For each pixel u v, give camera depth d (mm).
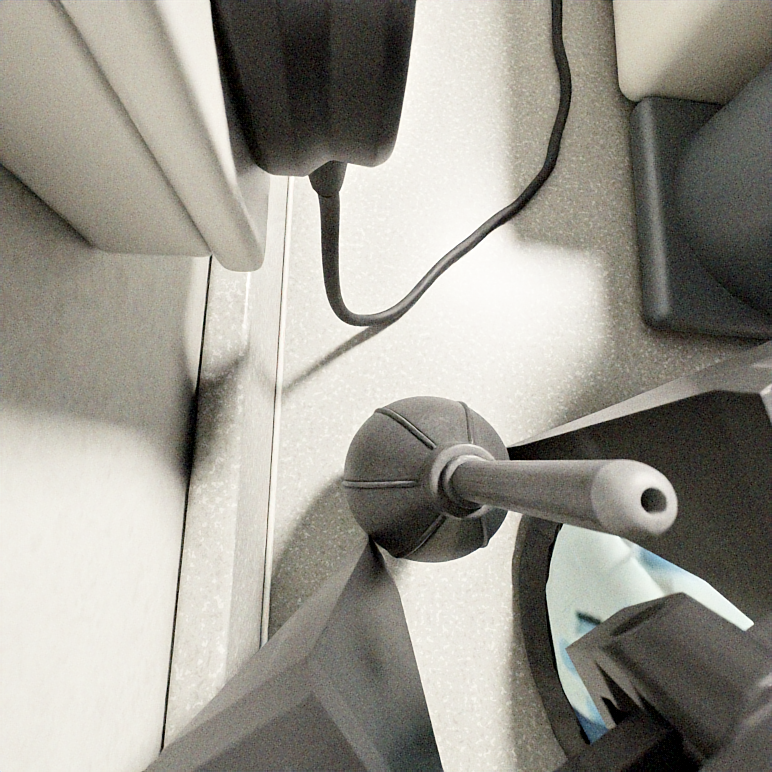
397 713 67
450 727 169
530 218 220
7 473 60
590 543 153
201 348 139
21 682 63
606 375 205
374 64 52
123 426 91
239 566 130
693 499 72
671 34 192
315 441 188
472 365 201
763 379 55
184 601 117
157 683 112
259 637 166
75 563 76
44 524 67
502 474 61
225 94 53
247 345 135
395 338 201
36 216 64
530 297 210
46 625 68
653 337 211
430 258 211
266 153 64
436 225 215
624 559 140
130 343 93
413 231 213
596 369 205
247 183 65
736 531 68
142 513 101
